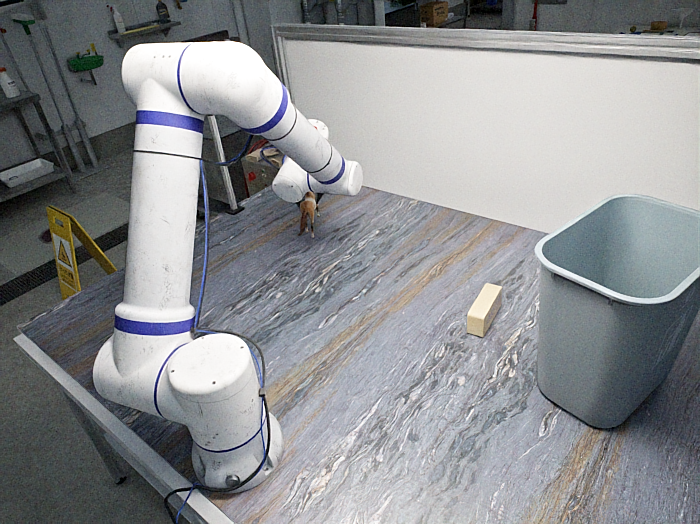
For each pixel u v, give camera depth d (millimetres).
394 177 2047
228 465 1020
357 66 1898
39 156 4682
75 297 1695
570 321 983
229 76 914
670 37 1243
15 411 2410
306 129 1175
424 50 1693
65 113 4820
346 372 1291
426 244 1749
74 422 2316
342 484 1036
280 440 1099
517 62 1519
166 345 1016
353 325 1438
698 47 1198
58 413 2372
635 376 972
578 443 1059
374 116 1961
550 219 1699
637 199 1131
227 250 1849
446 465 1048
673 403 1117
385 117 1930
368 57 1847
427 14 8240
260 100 975
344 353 1348
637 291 1214
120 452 1871
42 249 3717
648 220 1134
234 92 928
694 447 1025
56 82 4687
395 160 2001
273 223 1983
